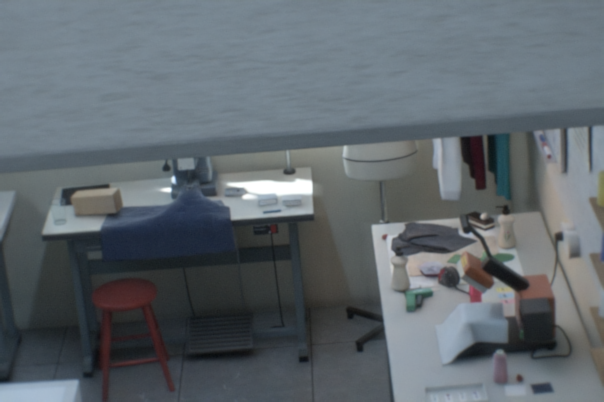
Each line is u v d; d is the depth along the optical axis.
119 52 2.628
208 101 2.663
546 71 2.653
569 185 5.847
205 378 7.337
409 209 7.738
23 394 5.552
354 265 7.843
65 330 7.895
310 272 7.853
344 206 7.727
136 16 2.606
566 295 5.934
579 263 5.744
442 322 5.816
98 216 7.224
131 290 7.216
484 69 2.650
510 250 6.332
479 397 5.286
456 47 2.635
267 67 2.643
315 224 7.759
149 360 7.199
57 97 2.655
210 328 7.564
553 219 6.341
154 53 2.630
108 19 2.607
